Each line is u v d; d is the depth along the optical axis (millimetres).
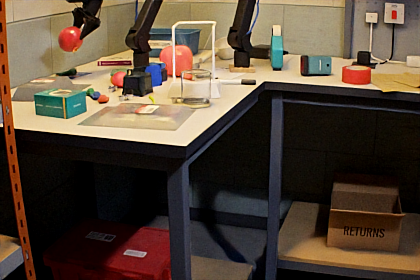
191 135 1232
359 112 2427
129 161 1257
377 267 2004
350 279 2265
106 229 1849
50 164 2032
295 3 2370
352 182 2348
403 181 2454
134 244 1750
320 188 2589
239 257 2472
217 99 1573
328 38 2372
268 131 2585
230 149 2671
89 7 1783
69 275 1671
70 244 1734
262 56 2283
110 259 1650
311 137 2530
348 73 1801
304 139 2543
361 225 2112
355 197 2310
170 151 1175
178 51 1856
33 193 1934
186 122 1337
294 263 2105
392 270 1989
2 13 1159
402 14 2197
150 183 2865
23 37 1784
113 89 1688
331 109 2463
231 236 2674
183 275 1301
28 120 1359
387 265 2008
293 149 2574
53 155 1322
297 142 2558
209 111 1440
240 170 2688
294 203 2595
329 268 2066
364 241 2129
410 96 1708
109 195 2534
